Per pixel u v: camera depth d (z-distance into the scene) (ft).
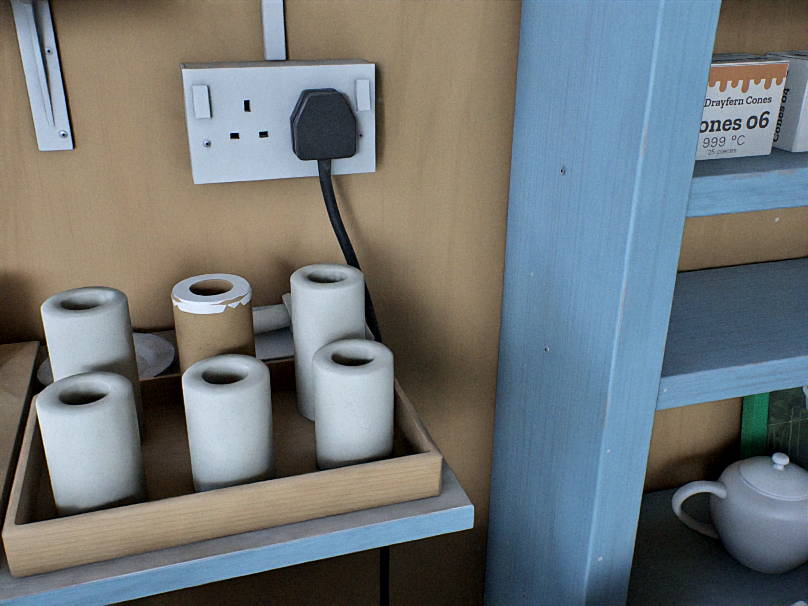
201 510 1.437
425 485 1.569
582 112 1.959
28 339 2.183
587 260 2.016
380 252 2.394
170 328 2.291
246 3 2.016
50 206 2.066
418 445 1.629
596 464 2.093
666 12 1.633
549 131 2.132
